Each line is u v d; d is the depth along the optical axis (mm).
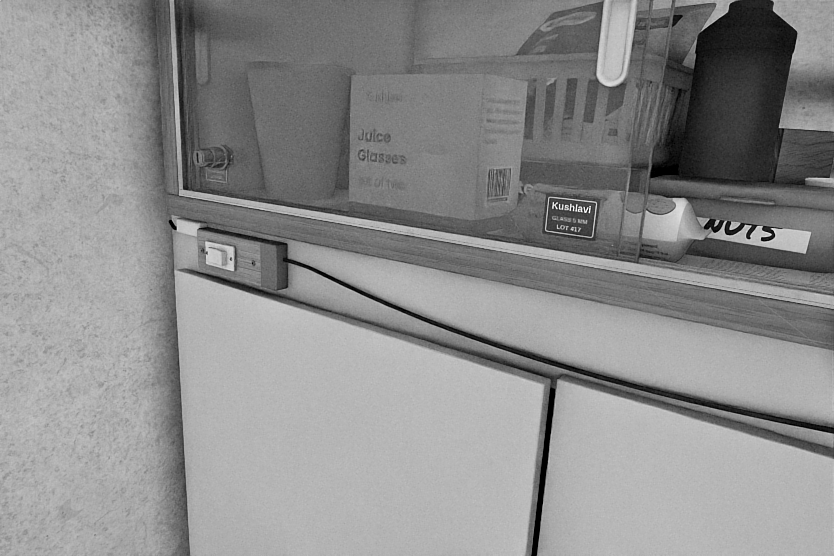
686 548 414
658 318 415
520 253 448
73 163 621
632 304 406
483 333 499
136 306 709
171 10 629
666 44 370
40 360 629
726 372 396
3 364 600
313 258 597
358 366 550
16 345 607
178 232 700
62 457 667
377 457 555
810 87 698
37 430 639
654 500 421
